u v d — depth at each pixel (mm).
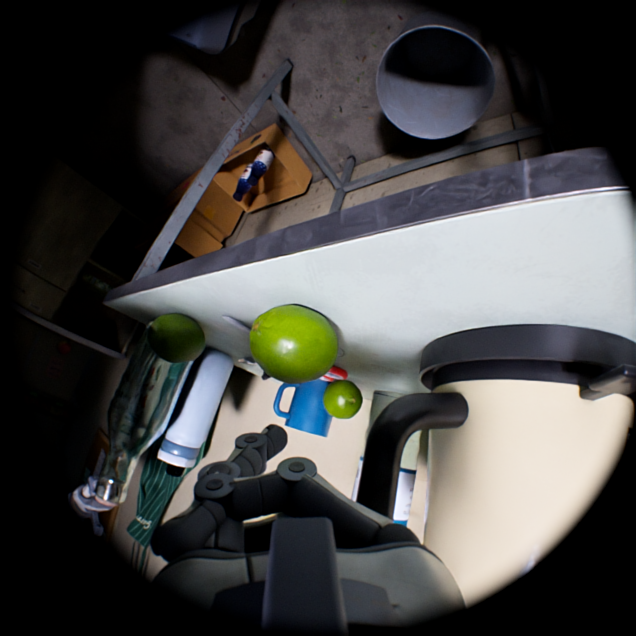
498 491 144
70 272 1301
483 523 143
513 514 135
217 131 1065
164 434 811
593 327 146
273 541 56
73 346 1719
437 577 64
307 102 884
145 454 968
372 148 984
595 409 136
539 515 127
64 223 1271
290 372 196
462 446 172
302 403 481
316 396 484
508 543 130
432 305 174
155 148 1209
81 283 1463
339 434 585
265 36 712
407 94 670
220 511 95
